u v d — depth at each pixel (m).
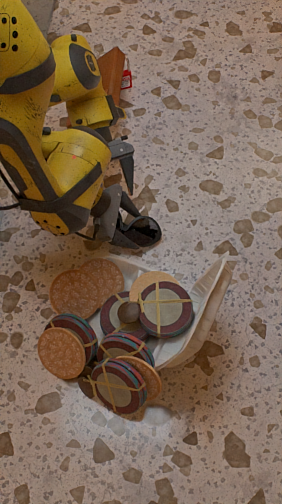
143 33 1.493
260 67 1.421
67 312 1.043
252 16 1.522
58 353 1.003
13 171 0.792
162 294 1.015
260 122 1.328
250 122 1.328
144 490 0.924
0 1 0.621
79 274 1.068
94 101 1.090
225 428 0.972
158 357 0.990
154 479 0.932
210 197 1.220
